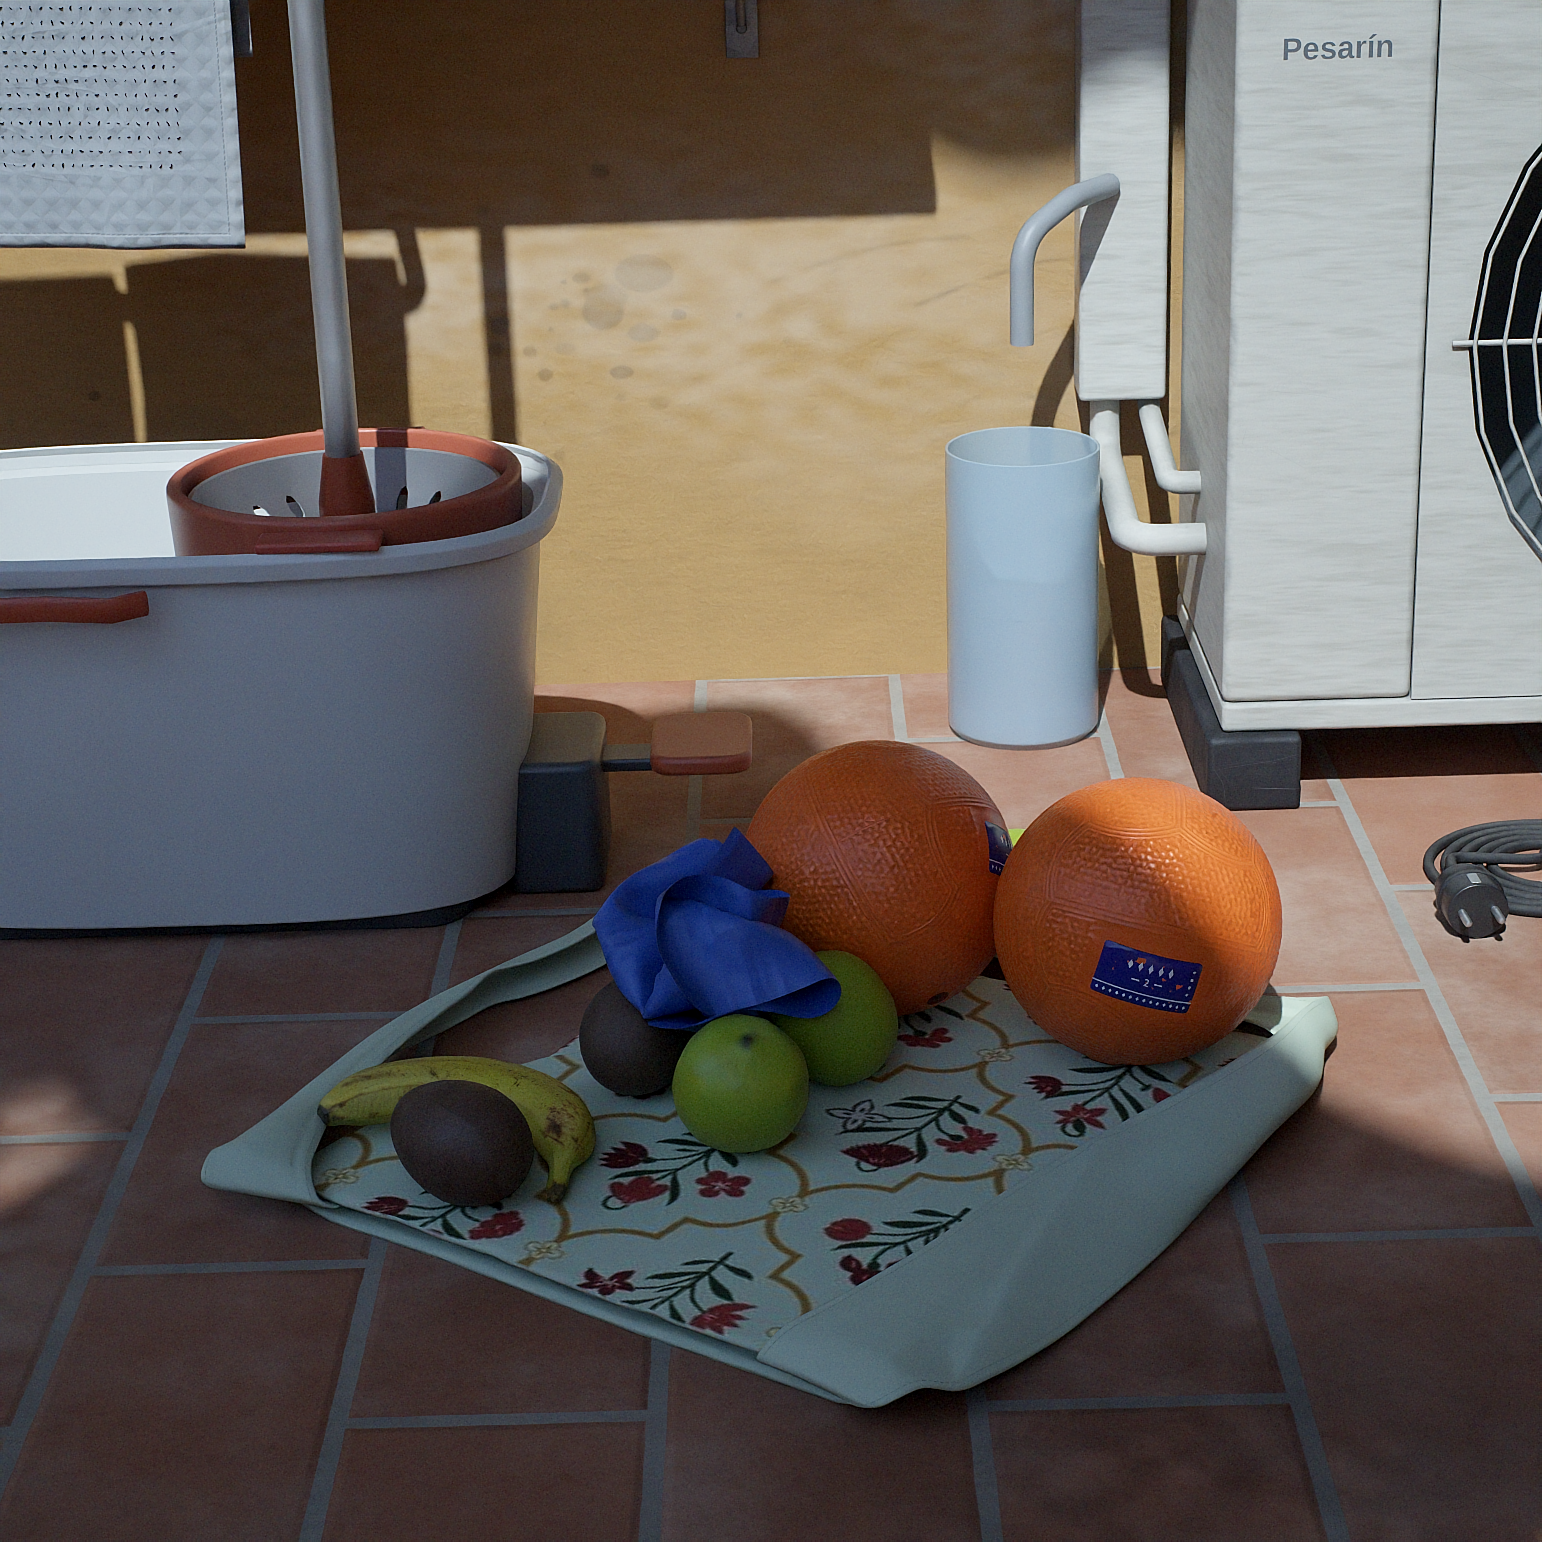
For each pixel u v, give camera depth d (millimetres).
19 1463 1353
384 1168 1565
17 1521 1312
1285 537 1961
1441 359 1921
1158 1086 1626
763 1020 1552
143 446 2003
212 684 1798
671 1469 1333
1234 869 1592
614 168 2158
